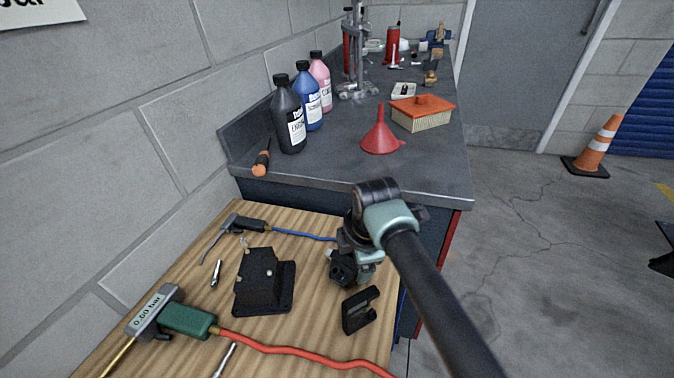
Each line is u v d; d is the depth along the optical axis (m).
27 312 0.356
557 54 1.832
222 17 0.614
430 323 0.177
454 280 1.369
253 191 0.747
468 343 0.158
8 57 0.307
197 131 0.590
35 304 0.363
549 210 1.739
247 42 0.711
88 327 0.431
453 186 0.584
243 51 0.701
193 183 0.600
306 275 0.534
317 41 1.160
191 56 0.547
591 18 1.633
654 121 2.009
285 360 0.415
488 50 1.929
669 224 1.586
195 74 0.565
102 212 0.427
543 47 1.830
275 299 0.460
